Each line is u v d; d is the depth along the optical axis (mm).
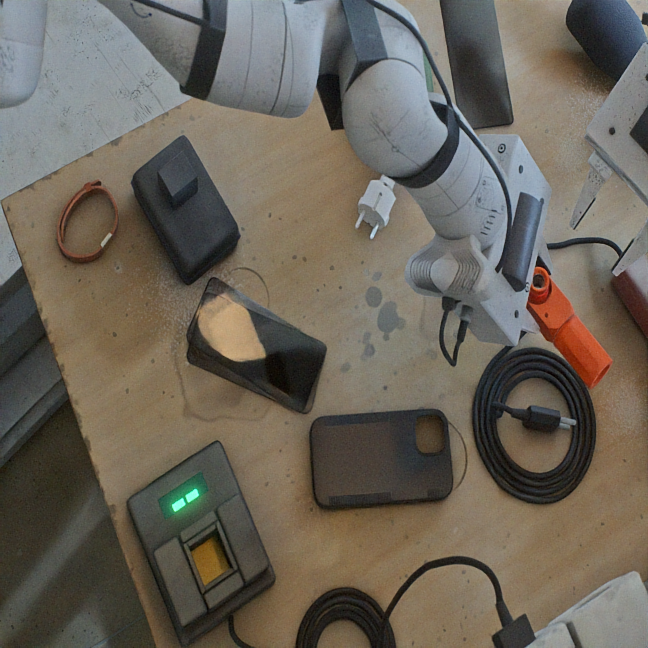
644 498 1178
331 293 1192
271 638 1103
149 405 1143
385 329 1188
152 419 1140
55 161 1365
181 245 1138
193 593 1048
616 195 1255
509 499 1162
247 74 812
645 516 1173
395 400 1172
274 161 1219
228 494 1107
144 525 1091
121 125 1385
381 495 1135
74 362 1144
